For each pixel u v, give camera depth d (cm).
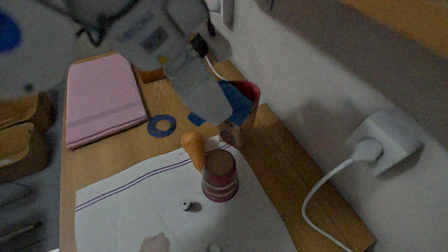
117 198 46.9
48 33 13.0
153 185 49.1
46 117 167.4
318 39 38.2
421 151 27.9
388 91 29.5
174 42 21.0
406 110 28.0
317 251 40.6
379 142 29.8
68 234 41.6
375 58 29.5
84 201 46.1
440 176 26.4
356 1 11.7
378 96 31.2
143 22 17.7
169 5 18.3
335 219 44.6
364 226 43.6
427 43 9.2
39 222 119.7
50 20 12.8
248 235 42.4
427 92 24.7
